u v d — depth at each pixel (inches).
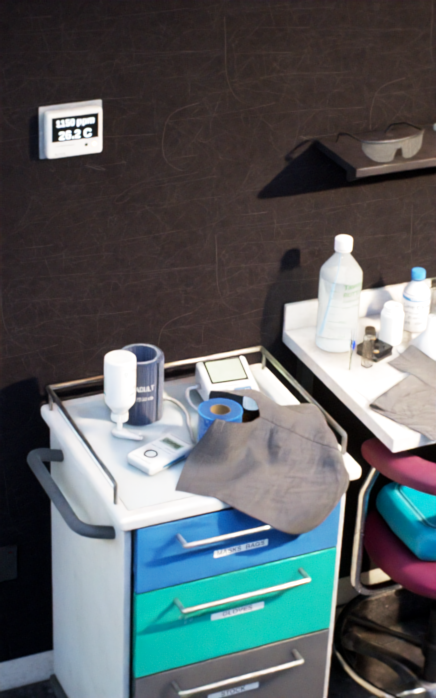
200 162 128.36
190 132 126.75
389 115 133.70
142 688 123.66
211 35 123.64
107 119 123.28
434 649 142.93
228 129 128.03
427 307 138.69
